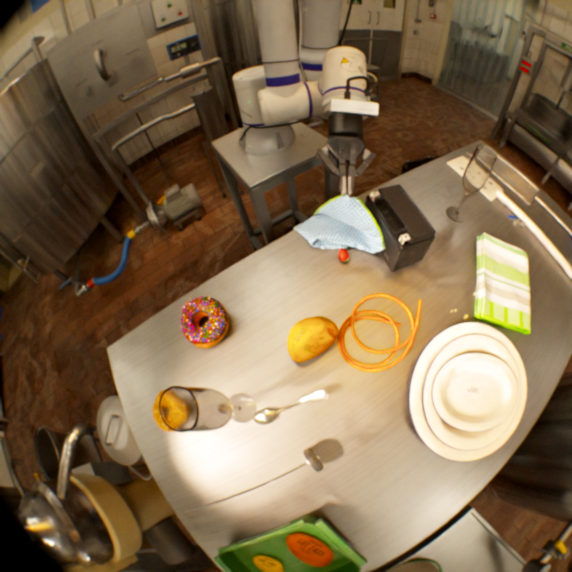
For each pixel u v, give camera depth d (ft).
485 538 1.097
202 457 1.085
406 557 1.117
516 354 1.266
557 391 1.925
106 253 5.106
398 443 1.147
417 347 1.441
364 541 0.804
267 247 1.835
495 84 13.377
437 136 7.356
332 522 0.893
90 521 0.543
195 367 1.383
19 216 2.060
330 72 1.359
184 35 4.470
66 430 2.621
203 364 1.396
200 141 7.472
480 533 1.161
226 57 4.251
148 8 1.862
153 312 4.295
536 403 1.142
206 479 1.008
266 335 1.502
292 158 2.526
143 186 6.412
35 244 2.670
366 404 1.281
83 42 1.466
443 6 6.347
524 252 1.669
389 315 1.555
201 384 1.329
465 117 8.525
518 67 4.531
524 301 1.492
